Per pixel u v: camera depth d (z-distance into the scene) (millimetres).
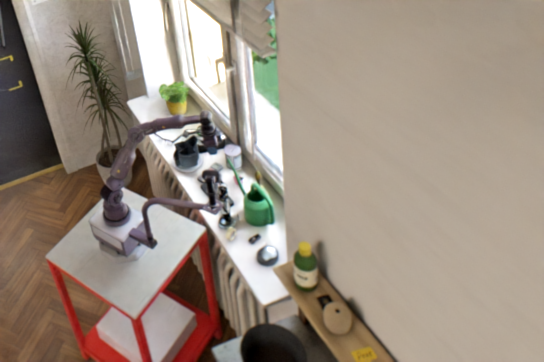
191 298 3145
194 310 2918
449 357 1328
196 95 3253
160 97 3487
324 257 1809
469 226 1119
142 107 3440
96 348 2862
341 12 1296
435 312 1323
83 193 4074
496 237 1058
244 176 2749
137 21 3246
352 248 1611
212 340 2910
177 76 3496
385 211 1388
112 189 2346
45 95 3938
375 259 1508
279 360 1908
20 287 3483
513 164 965
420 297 1363
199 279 3238
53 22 3721
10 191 4278
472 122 1023
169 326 2768
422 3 1046
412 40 1103
